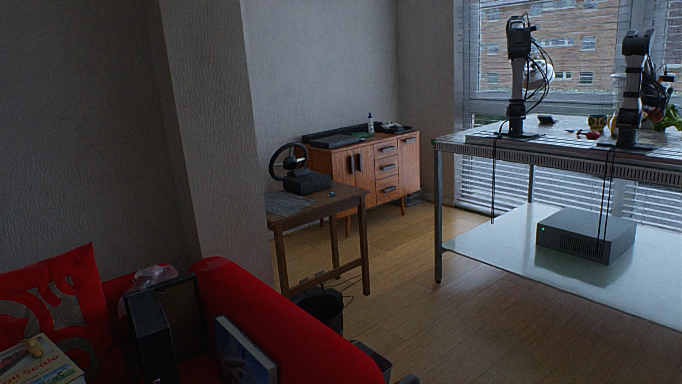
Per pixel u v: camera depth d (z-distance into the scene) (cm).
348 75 352.9
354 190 231.9
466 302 232.4
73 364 85.8
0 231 140.0
